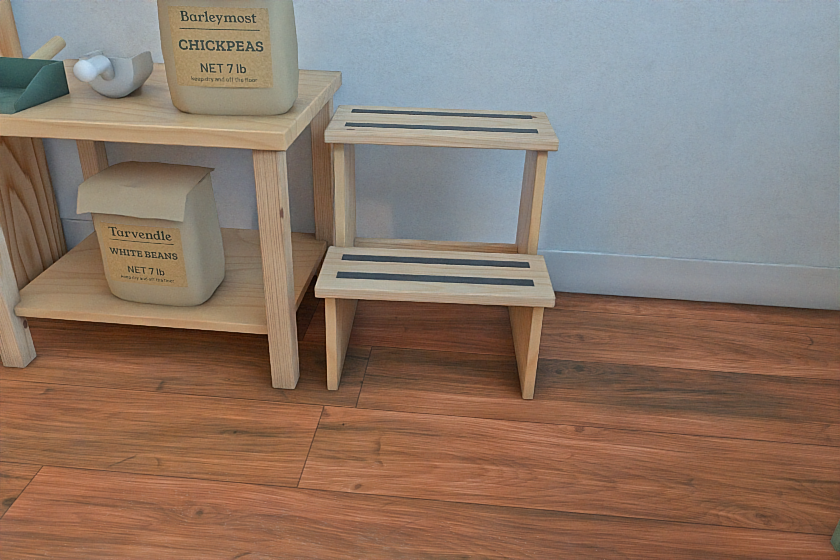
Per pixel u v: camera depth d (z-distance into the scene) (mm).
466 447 1081
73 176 1530
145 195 1098
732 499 998
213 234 1207
